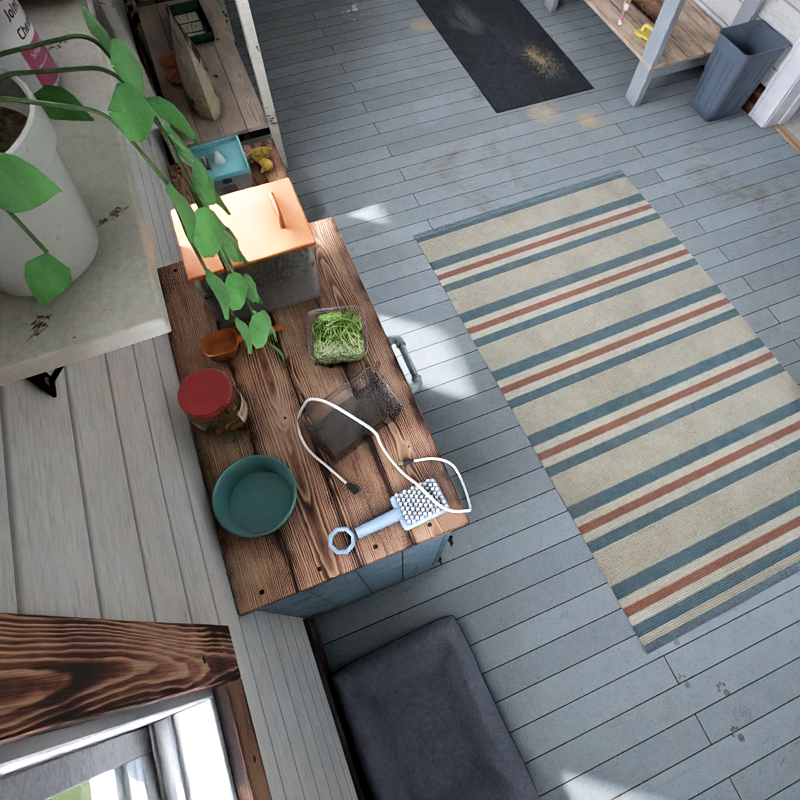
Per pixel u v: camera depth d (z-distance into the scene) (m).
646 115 2.666
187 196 2.011
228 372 1.097
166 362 1.043
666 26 2.333
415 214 2.346
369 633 1.621
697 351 2.068
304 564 0.937
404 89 2.714
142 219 0.451
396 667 1.462
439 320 2.110
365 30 2.927
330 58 2.814
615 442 1.898
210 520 0.951
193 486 0.923
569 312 2.133
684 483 1.837
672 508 1.799
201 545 0.847
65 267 0.343
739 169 2.514
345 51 2.842
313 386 1.086
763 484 1.840
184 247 1.004
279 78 2.736
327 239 1.252
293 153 2.498
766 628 1.644
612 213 2.368
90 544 0.507
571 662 1.595
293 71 2.762
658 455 1.880
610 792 1.455
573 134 2.593
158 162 1.937
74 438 0.552
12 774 0.414
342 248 1.241
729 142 2.594
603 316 2.129
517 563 1.718
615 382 2.002
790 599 1.682
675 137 2.601
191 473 0.940
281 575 0.928
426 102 2.673
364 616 1.641
